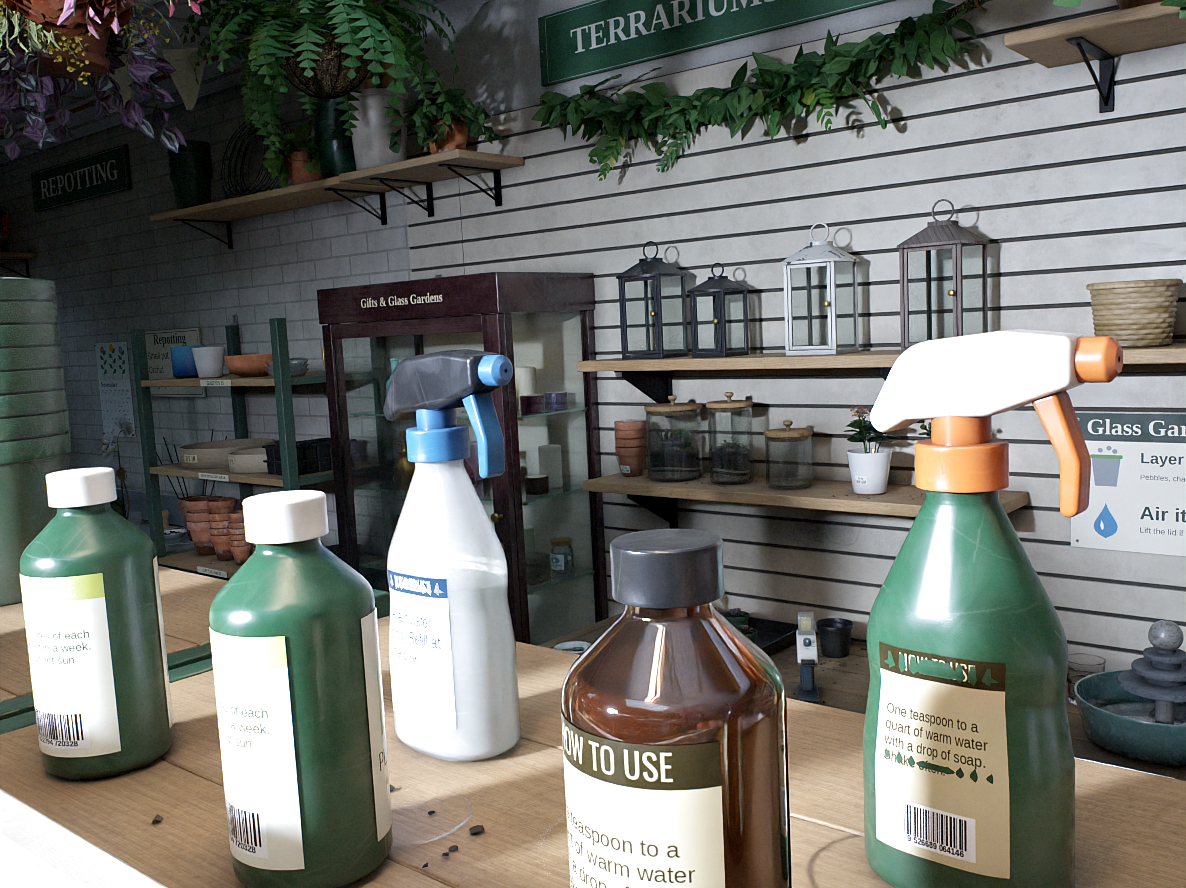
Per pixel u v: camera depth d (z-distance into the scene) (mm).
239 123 4250
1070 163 2288
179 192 4134
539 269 3291
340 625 453
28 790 590
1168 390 2212
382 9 2629
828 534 2759
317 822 454
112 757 596
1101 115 2231
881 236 2571
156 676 616
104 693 591
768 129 2731
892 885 442
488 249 3421
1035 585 411
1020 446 2419
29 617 590
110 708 593
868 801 451
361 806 466
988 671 404
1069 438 391
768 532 2875
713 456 2753
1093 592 2355
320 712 450
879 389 2622
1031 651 401
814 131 2650
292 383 3539
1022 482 2426
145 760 608
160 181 4683
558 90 3184
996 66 2359
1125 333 2067
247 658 444
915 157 2495
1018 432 2418
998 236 2395
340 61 2639
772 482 2738
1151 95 2167
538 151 3236
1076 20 1984
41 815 373
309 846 453
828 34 2468
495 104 3353
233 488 4598
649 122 2856
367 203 3806
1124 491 2285
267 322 4288
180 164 4102
